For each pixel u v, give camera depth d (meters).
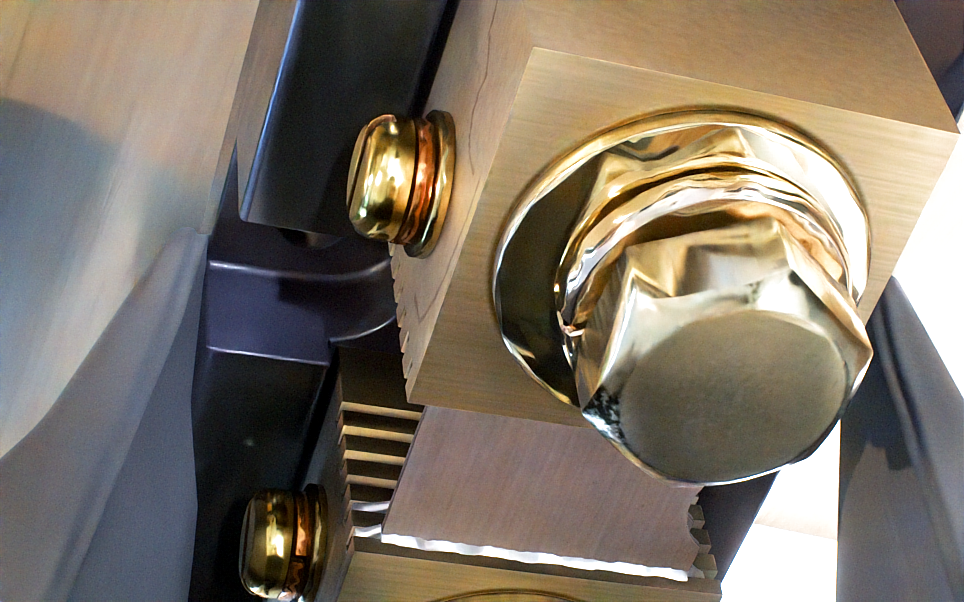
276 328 0.156
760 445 0.122
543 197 0.121
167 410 0.147
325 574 0.149
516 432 0.137
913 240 0.209
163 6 0.196
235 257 0.160
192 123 0.207
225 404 0.156
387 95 0.139
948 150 0.123
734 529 0.172
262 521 0.150
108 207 0.217
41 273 0.225
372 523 0.144
